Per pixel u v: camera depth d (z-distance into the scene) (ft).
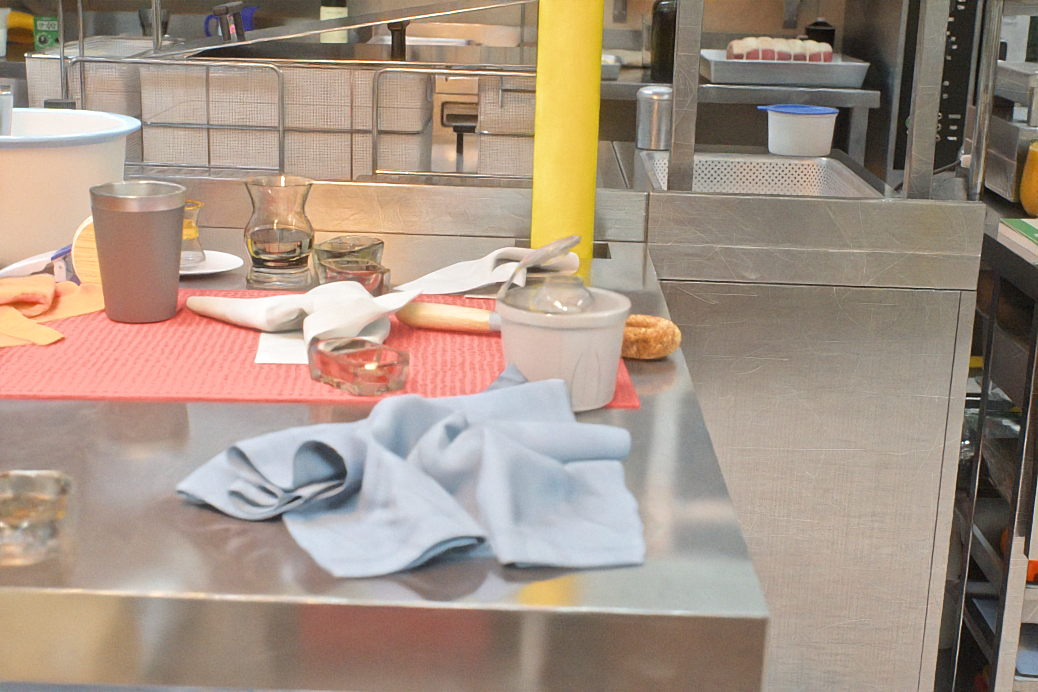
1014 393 6.913
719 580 2.968
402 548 2.983
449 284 5.281
